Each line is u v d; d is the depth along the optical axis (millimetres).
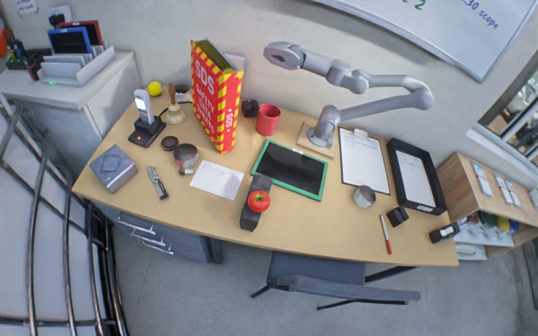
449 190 961
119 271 1019
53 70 541
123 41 721
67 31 488
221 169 700
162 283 1054
